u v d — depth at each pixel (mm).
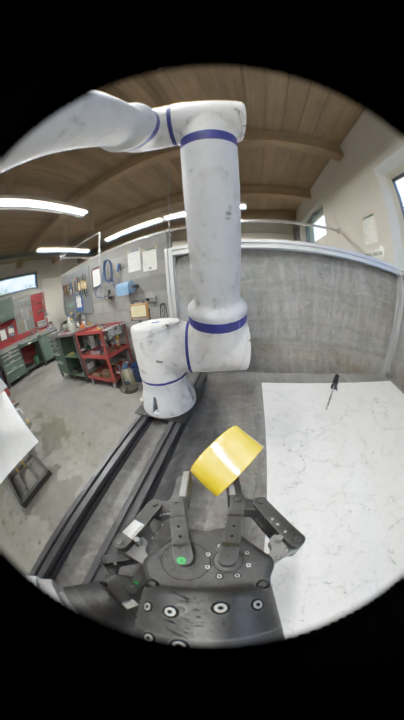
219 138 118
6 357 1698
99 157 620
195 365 455
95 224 2313
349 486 236
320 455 354
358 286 564
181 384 514
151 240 1685
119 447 387
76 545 103
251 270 663
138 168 999
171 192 1960
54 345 2050
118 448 383
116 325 1883
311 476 303
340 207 1076
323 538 145
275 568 115
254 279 676
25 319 2479
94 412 1568
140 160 884
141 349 436
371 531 97
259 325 752
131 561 77
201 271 315
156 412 503
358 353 684
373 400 498
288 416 527
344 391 601
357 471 264
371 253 884
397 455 235
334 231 1417
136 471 351
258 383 746
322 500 233
